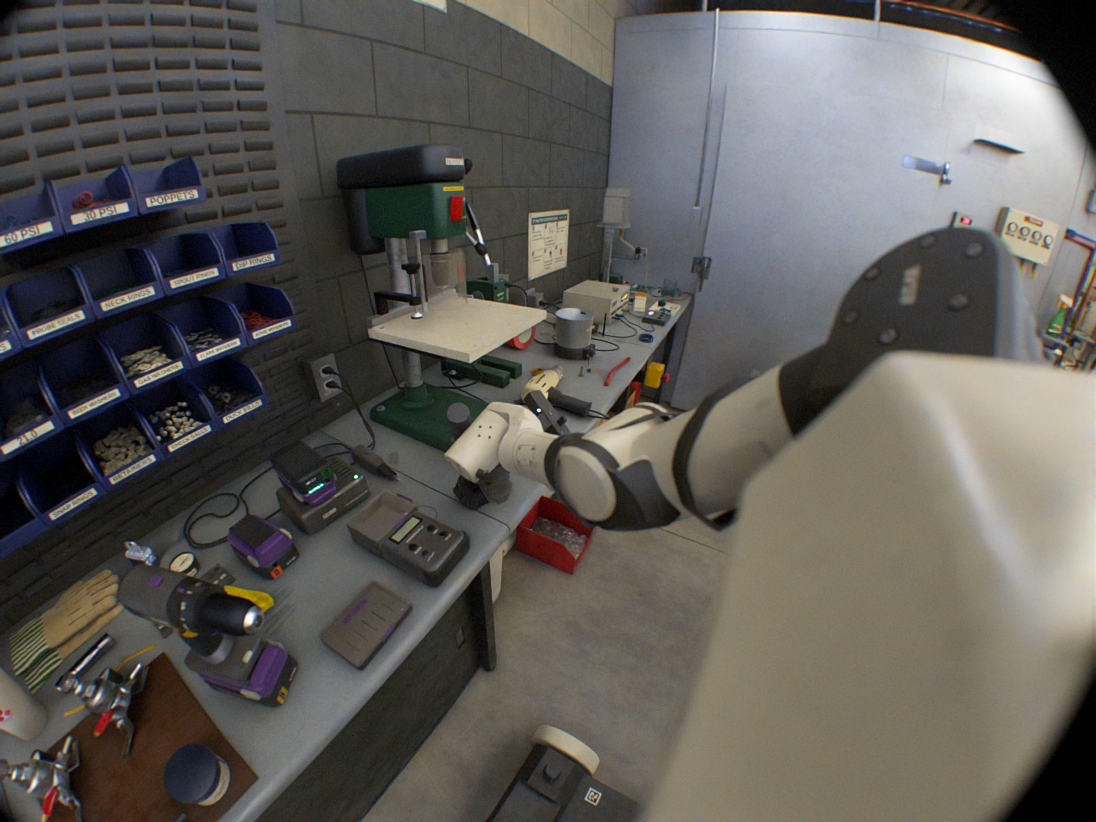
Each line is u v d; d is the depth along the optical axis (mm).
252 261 596
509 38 1164
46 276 436
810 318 1919
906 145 1269
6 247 295
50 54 310
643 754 979
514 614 1418
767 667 57
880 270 169
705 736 55
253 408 680
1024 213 1050
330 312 986
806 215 1698
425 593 633
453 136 1134
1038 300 1189
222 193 651
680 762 54
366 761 771
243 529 652
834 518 72
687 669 1199
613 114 2035
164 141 527
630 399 2448
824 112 1414
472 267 1433
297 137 747
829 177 1549
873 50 1179
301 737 426
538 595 1488
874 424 81
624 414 392
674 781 51
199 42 489
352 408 1149
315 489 698
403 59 879
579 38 1519
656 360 2665
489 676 1215
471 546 720
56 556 536
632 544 1692
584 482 342
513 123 1354
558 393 1113
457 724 1078
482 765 974
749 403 236
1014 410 58
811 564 68
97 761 330
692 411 307
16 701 310
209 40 500
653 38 1699
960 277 119
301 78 694
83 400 430
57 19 289
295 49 653
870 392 92
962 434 58
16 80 288
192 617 339
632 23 1704
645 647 1283
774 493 99
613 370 1329
